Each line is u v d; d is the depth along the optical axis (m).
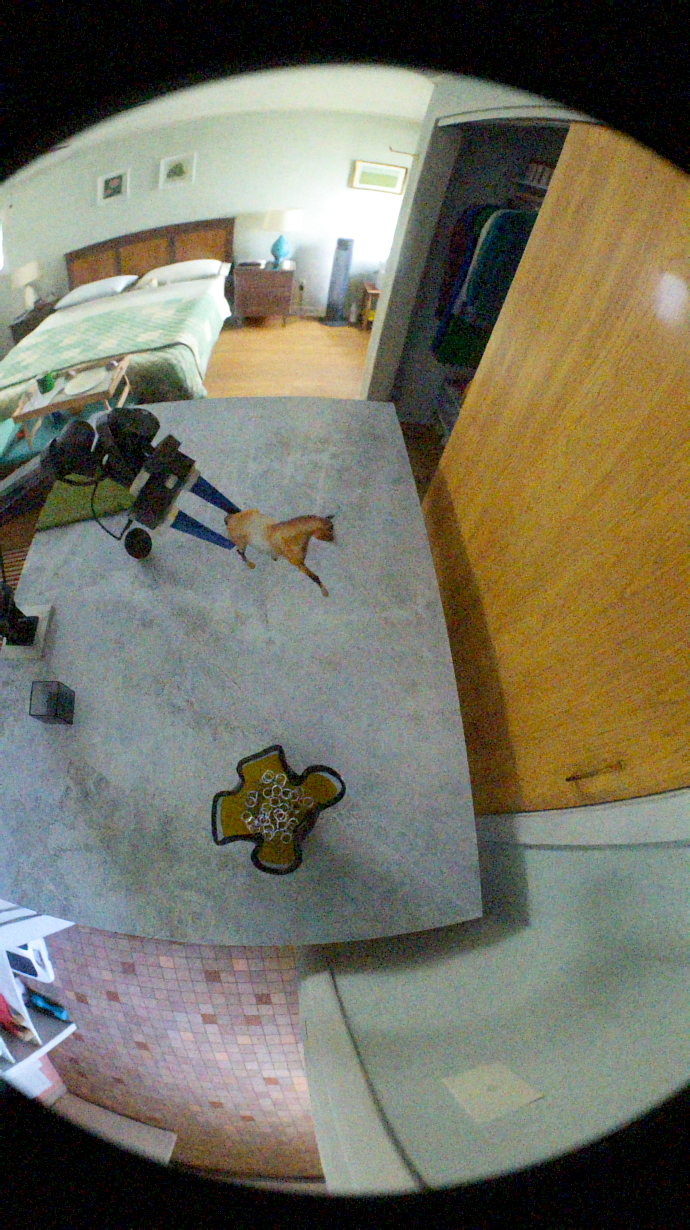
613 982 0.335
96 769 0.708
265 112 0.827
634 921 0.418
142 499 0.489
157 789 0.718
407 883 0.709
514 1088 0.173
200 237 2.033
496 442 0.902
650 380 0.406
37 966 0.822
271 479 1.089
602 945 0.470
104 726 0.750
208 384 2.366
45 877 0.575
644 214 0.216
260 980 1.074
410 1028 0.380
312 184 1.734
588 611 0.647
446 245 1.290
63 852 0.614
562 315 0.547
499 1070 0.219
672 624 0.455
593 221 0.334
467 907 0.696
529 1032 0.292
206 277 2.168
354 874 0.706
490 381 0.875
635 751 0.521
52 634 0.809
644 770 0.496
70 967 0.908
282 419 1.213
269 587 0.944
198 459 1.093
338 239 2.178
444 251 1.326
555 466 0.695
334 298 2.731
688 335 0.297
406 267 1.311
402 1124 0.149
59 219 1.240
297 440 1.174
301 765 0.787
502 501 0.913
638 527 0.507
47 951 0.906
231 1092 0.744
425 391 2.213
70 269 1.825
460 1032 0.342
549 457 0.708
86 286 1.928
